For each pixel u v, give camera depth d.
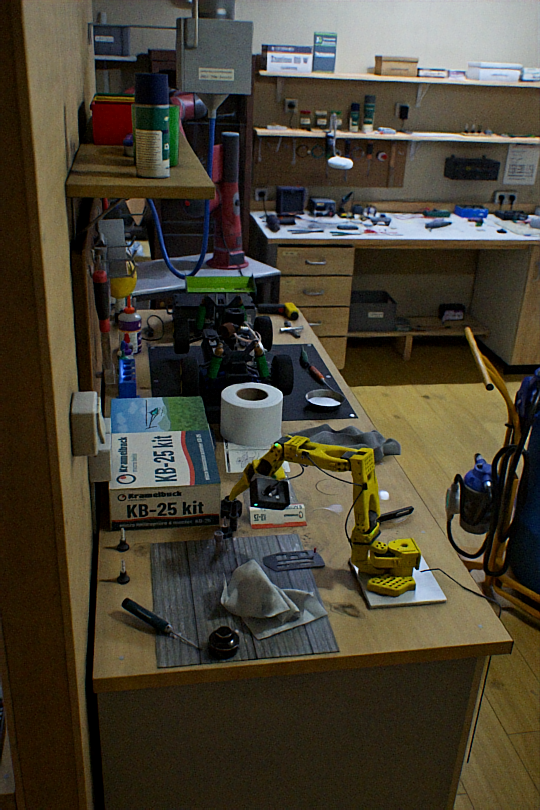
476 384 4.543
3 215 0.785
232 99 4.314
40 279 0.819
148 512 1.542
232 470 1.788
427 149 4.650
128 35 3.908
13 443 0.893
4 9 0.709
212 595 1.381
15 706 1.060
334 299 4.225
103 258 1.472
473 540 3.088
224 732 1.317
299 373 2.330
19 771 1.113
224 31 2.150
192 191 1.158
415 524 1.621
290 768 1.384
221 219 3.627
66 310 1.083
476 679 1.371
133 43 4.135
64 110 1.167
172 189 1.152
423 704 1.372
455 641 1.305
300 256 4.088
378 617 1.351
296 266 4.107
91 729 1.314
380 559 1.395
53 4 1.035
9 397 0.869
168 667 1.221
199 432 1.738
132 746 1.294
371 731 1.379
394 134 4.373
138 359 2.377
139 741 1.292
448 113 4.580
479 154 4.718
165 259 2.700
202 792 1.371
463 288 5.082
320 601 1.380
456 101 4.558
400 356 4.890
